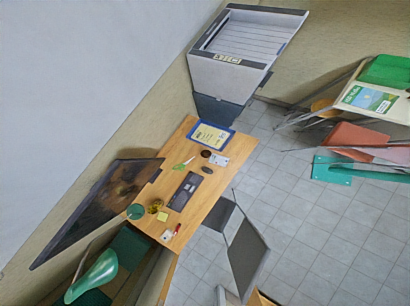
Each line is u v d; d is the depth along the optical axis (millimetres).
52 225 396
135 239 951
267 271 1127
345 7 554
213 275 1190
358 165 1181
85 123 284
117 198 405
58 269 623
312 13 614
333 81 902
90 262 929
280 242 1156
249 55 396
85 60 216
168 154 761
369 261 1027
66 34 181
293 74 979
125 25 233
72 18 176
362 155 818
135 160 350
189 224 655
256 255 511
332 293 1024
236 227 1243
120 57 260
